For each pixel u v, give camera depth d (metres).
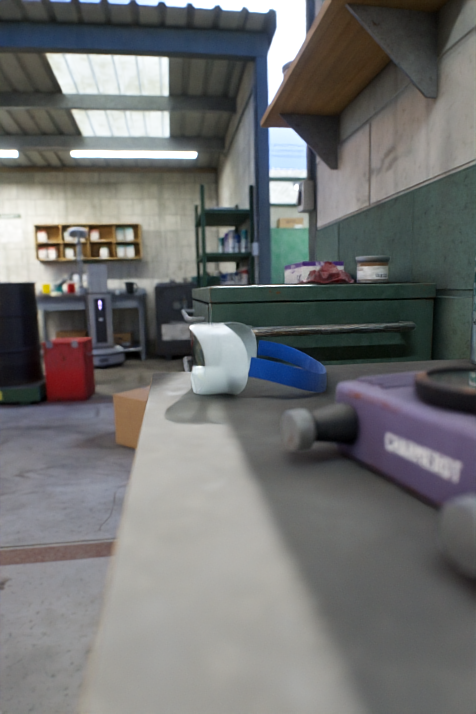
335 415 0.282
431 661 0.133
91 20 3.239
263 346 0.605
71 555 1.568
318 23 0.870
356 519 0.220
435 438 0.221
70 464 2.424
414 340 0.880
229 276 4.129
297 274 1.292
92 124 5.030
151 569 0.183
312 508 0.232
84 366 3.843
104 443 2.757
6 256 6.255
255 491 0.254
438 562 0.182
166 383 0.560
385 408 0.256
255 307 0.824
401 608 0.156
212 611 0.158
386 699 0.120
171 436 0.354
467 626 0.146
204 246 3.817
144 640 0.144
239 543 0.201
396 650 0.138
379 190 1.124
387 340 0.872
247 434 0.355
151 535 0.209
